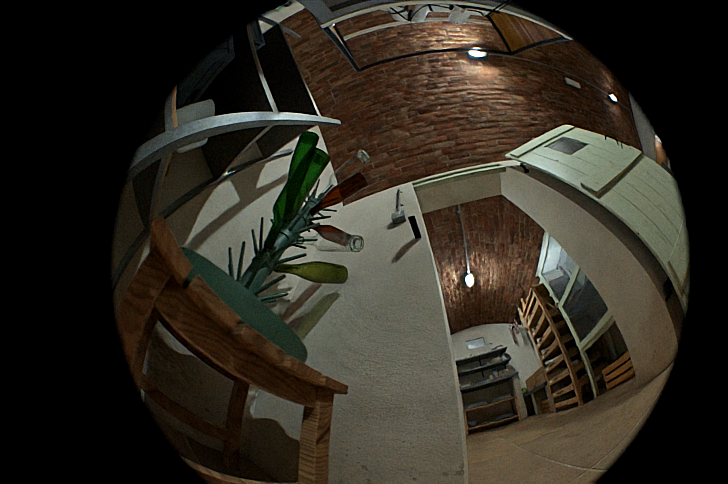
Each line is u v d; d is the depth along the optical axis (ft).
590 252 1.942
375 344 1.619
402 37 2.342
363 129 4.775
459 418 0.922
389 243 2.849
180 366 0.580
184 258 0.294
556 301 4.359
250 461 0.620
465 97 3.938
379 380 1.335
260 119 0.885
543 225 3.374
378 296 2.077
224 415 0.807
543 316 4.840
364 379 1.375
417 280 2.060
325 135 4.853
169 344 0.541
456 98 4.002
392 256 2.563
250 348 0.554
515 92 3.402
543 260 4.851
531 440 1.780
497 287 9.257
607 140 1.335
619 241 1.173
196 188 1.066
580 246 2.205
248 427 1.004
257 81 0.693
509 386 8.049
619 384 1.105
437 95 4.023
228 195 1.661
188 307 0.322
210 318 0.416
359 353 1.592
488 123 4.239
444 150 4.784
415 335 1.562
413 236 2.769
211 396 0.794
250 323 0.580
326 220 4.446
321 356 1.679
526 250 6.988
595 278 1.886
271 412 1.221
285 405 1.285
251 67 0.493
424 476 0.632
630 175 0.853
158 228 0.169
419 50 2.828
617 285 1.311
